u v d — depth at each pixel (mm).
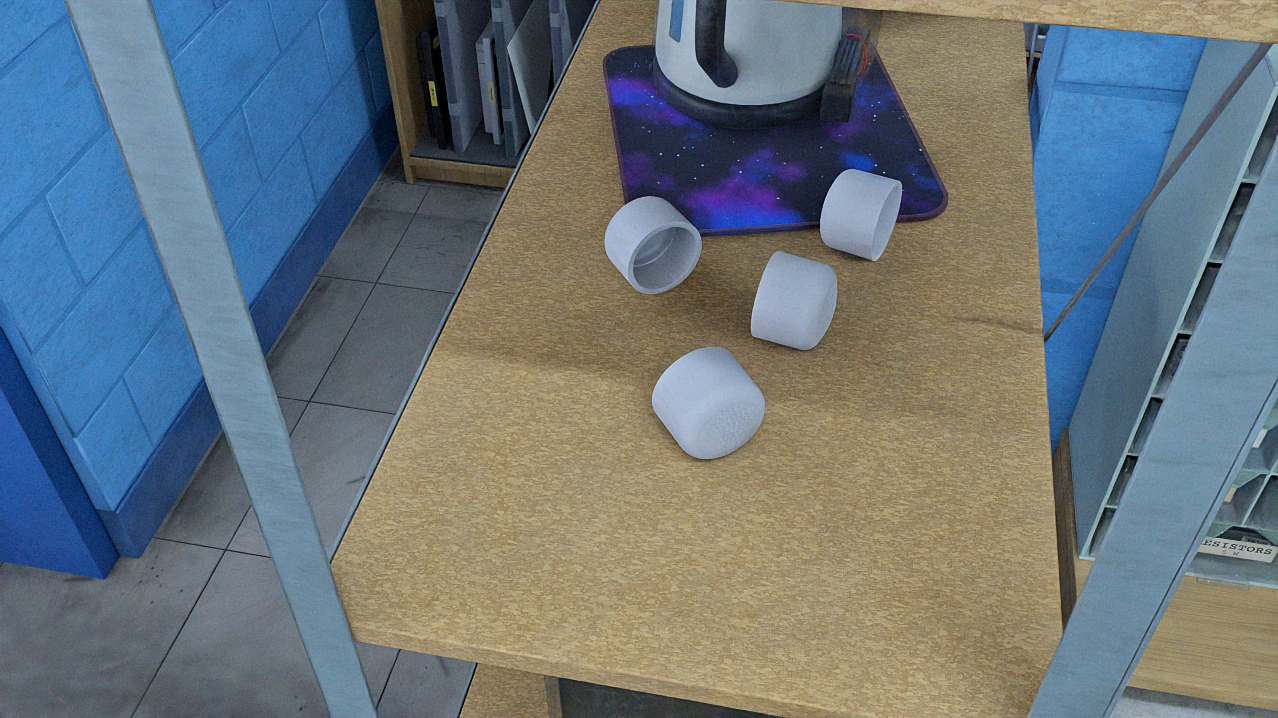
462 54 2935
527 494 673
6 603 2168
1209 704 1026
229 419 505
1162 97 904
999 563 635
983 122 947
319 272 2849
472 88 3047
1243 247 348
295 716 1997
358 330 2698
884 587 625
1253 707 1024
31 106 1786
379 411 2514
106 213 2003
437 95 2949
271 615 2144
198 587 2190
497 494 673
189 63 2190
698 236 783
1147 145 933
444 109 3016
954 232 844
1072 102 921
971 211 862
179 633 2120
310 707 2009
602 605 618
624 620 612
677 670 590
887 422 711
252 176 2483
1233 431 397
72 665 2073
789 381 737
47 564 2207
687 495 672
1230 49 802
